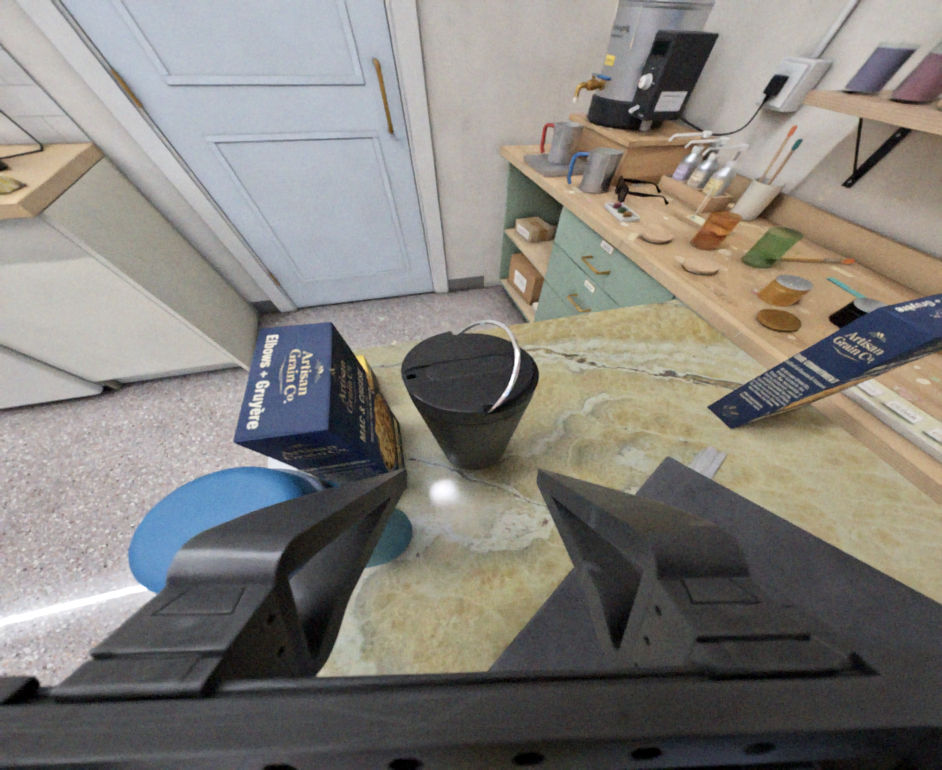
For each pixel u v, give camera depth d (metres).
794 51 0.780
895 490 0.352
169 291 1.149
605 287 0.970
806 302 0.664
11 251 0.854
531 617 0.269
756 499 0.340
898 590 0.269
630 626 0.071
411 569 0.289
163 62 0.920
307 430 0.156
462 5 0.957
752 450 0.378
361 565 0.097
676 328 0.516
